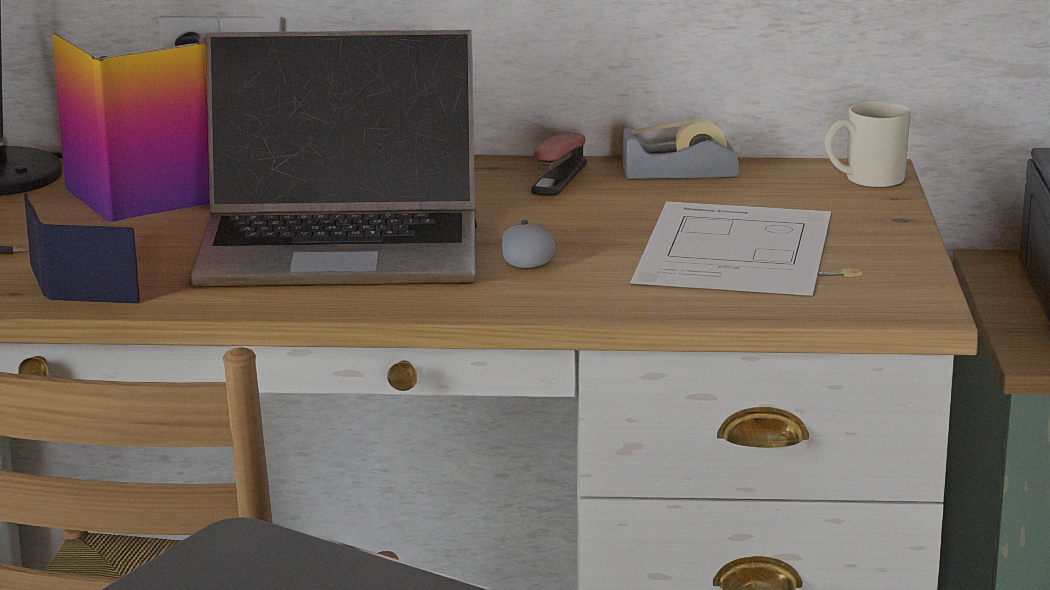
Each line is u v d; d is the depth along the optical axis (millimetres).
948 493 3117
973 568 2891
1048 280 2767
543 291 2525
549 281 2555
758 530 2530
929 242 2671
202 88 2766
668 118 2981
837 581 2550
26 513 2125
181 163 2784
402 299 2503
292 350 2485
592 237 2694
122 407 2048
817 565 2543
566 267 2597
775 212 2773
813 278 2554
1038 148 2906
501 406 3146
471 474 3187
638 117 2982
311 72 2729
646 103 2974
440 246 2620
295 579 1673
